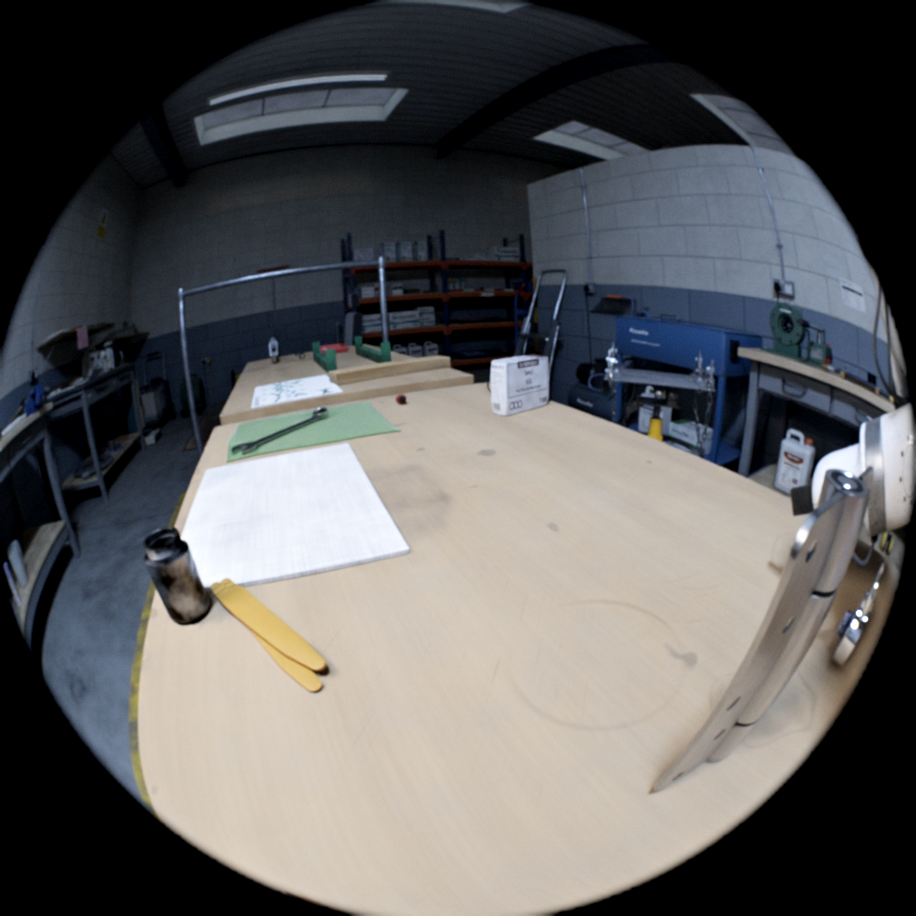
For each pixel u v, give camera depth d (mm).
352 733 171
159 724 146
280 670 208
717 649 194
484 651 226
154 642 211
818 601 84
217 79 1550
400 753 160
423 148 5077
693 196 1925
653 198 2249
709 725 92
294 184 4595
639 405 1298
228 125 3104
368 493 421
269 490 437
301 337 5415
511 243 6154
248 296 4921
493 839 111
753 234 1626
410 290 5302
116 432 3674
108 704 760
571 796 128
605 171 2542
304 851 95
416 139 4825
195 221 4180
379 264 2697
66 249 1693
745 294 1862
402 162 5057
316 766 148
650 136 3850
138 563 1623
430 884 85
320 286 5288
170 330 4572
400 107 3601
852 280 992
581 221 3003
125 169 2431
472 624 248
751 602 224
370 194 5084
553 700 186
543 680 201
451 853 104
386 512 382
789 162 957
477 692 197
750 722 106
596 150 5130
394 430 628
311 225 4930
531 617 250
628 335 2241
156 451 3360
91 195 1729
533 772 145
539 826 115
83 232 1983
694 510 355
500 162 5590
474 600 270
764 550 276
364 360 1439
